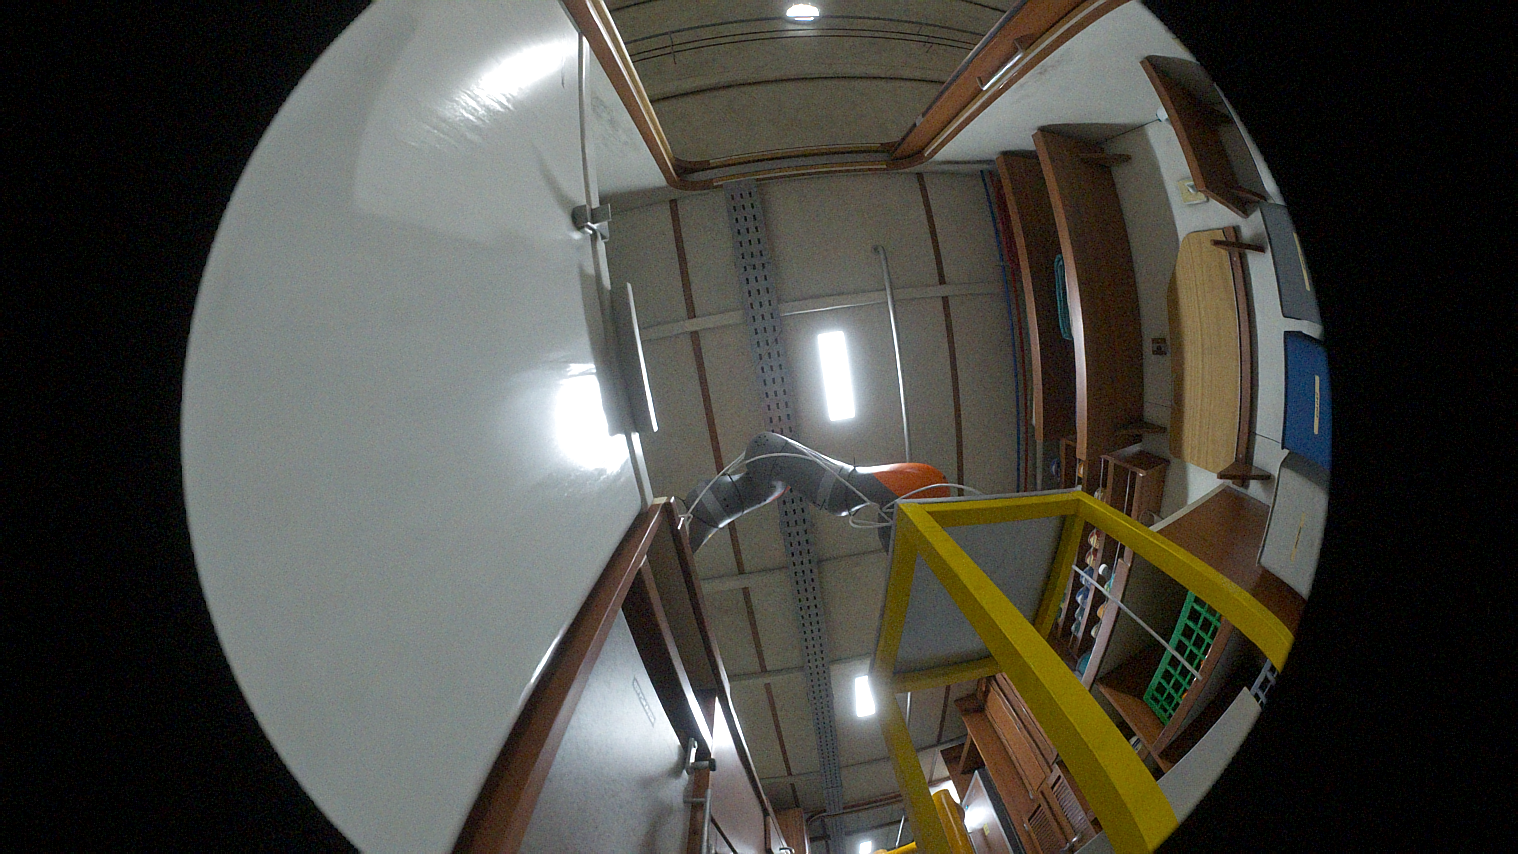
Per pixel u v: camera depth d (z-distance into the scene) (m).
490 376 0.277
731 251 1.621
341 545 0.119
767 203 1.579
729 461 1.804
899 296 1.632
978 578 0.378
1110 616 0.799
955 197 1.565
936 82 1.425
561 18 0.360
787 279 1.649
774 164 1.493
